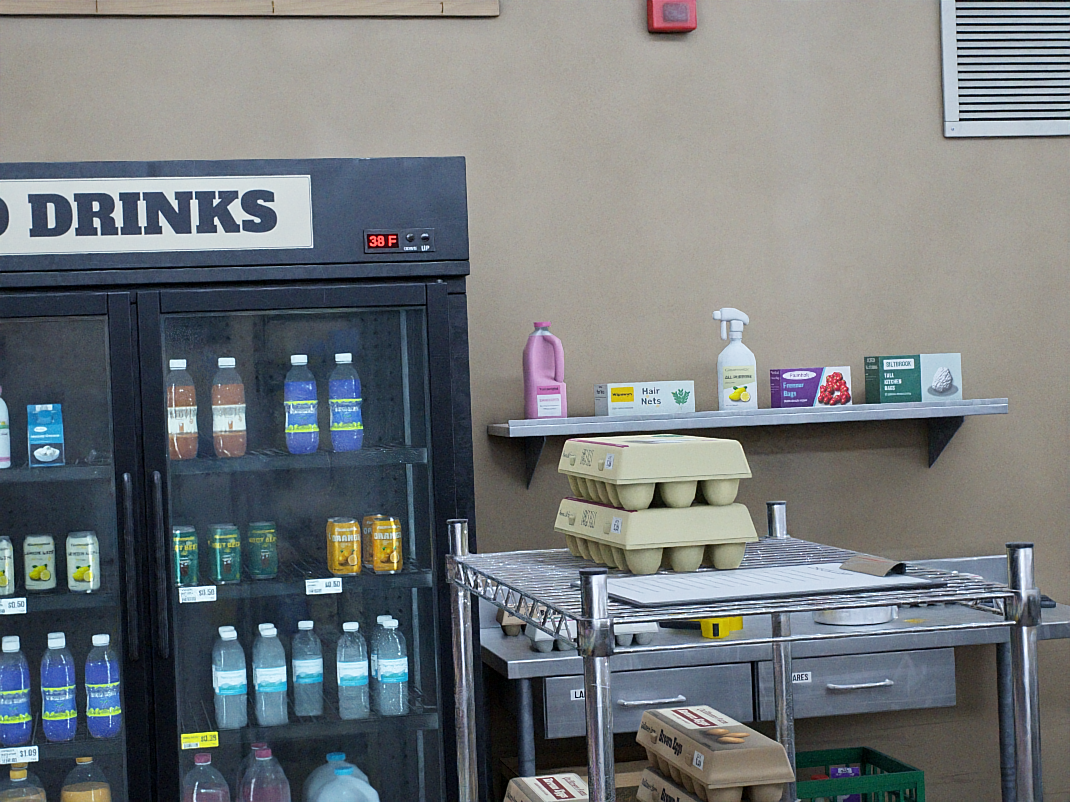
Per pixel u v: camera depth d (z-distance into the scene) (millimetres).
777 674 2503
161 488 3939
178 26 4790
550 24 4995
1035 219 5294
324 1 4848
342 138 4880
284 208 4043
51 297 3937
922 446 5227
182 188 3997
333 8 4853
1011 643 1849
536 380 4802
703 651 4448
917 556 5226
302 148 4859
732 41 5102
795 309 5146
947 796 5249
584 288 5020
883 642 4544
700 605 1828
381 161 4087
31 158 4716
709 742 2198
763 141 5123
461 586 2347
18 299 3923
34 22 4716
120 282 3972
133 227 3976
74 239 3951
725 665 4472
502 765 4755
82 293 3951
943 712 5245
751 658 4473
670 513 2111
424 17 4924
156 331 3982
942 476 5240
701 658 4447
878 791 4666
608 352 5035
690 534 2110
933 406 4949
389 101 4906
